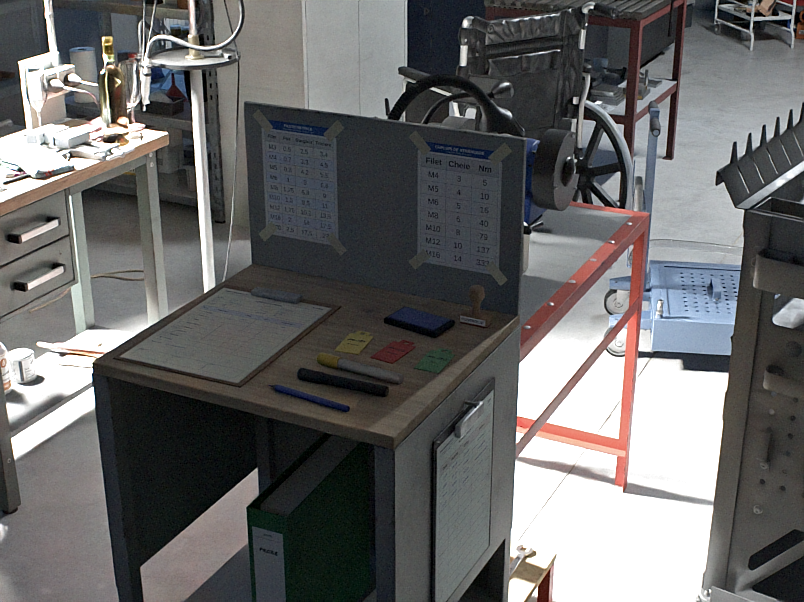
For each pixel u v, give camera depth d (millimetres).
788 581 2827
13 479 3282
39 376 3612
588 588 3011
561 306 2592
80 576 3054
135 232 5291
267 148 2156
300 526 1986
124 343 1955
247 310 2062
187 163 5458
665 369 4096
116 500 1985
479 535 2053
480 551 2072
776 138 2685
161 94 5364
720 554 2742
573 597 2978
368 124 2048
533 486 3437
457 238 2048
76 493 3403
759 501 2643
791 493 2590
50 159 3245
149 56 3822
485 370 1952
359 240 2139
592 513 3313
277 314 2047
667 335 4033
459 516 1950
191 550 3158
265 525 1963
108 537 3210
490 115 2799
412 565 1823
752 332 2521
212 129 5227
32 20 5234
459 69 4490
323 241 2173
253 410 1781
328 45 5077
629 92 5447
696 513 3310
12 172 3202
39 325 4419
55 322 4443
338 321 2031
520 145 1937
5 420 3214
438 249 2073
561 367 4111
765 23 9283
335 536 2119
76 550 3156
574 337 4324
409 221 2079
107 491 1988
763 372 2539
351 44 5248
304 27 4884
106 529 3243
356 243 2144
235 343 1945
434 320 2005
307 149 2119
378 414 1743
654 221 5411
